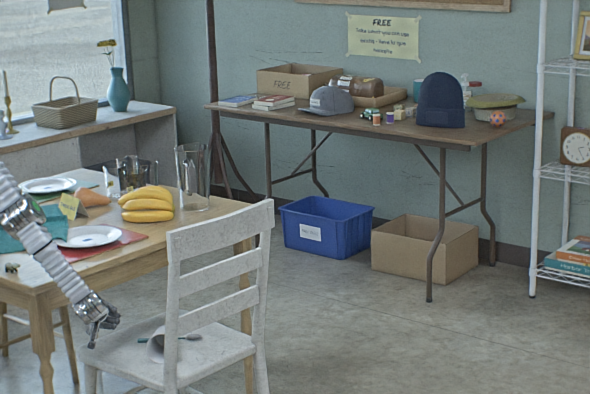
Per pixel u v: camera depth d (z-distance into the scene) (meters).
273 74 5.126
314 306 4.471
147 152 6.022
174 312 2.691
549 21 4.496
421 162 5.102
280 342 4.116
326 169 5.501
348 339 4.125
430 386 3.708
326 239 5.043
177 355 2.953
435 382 3.737
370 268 4.912
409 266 4.751
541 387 3.676
